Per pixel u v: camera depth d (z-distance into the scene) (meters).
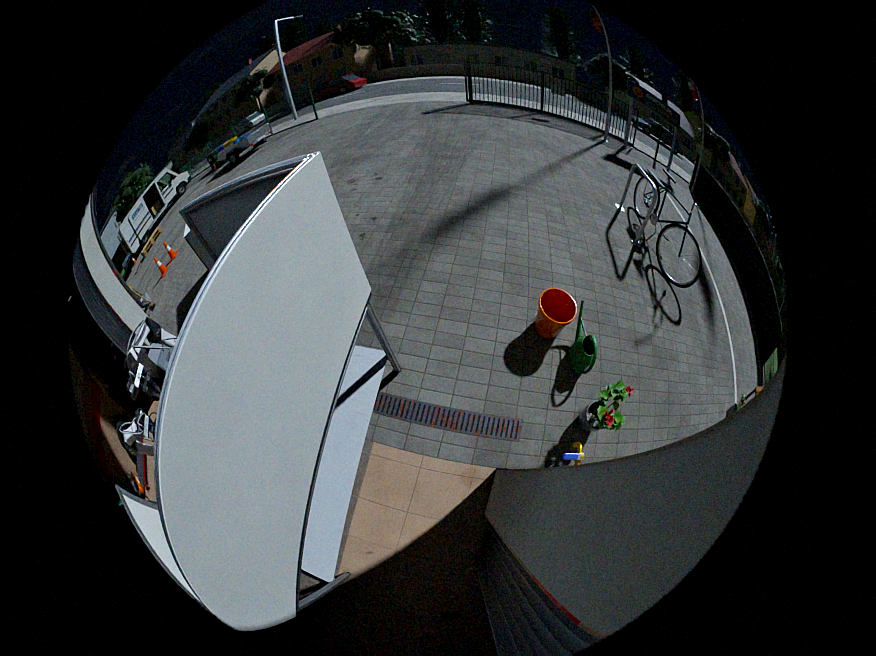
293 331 0.597
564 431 1.404
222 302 0.360
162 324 2.276
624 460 0.251
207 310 0.325
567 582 0.184
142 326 0.502
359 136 4.086
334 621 0.654
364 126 4.488
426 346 1.787
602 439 1.324
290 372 0.597
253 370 0.462
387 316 1.929
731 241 1.938
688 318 1.624
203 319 0.317
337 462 1.233
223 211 0.738
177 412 0.245
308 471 0.678
